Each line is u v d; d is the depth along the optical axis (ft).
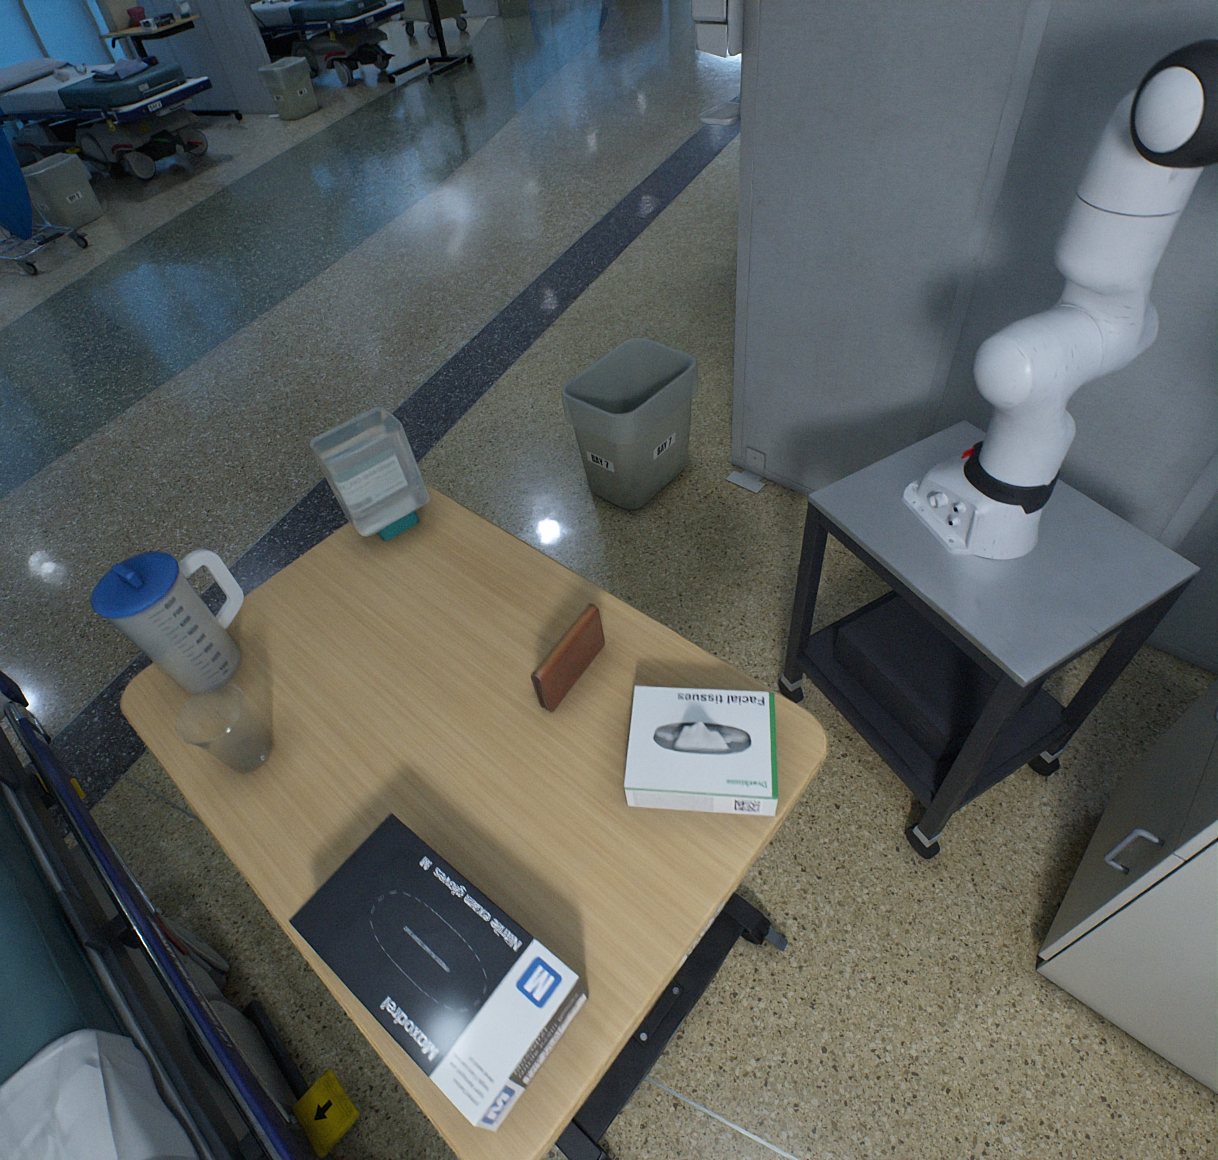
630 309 10.279
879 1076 4.007
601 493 7.508
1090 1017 4.081
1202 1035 3.510
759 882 4.799
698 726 2.328
